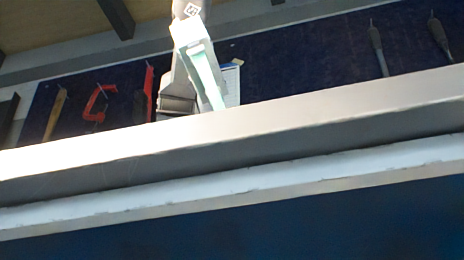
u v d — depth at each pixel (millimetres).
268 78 1510
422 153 401
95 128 1533
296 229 551
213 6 1748
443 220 537
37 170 454
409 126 398
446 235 568
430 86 386
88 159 444
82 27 1828
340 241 578
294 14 1643
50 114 1706
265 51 1593
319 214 522
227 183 438
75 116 1660
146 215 461
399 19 1509
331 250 599
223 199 438
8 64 1894
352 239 574
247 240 573
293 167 429
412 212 520
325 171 417
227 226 542
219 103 614
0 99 1883
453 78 385
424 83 390
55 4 1742
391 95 392
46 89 1806
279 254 607
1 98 1885
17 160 471
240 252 601
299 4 1615
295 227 546
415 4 1531
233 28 1689
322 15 1648
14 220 484
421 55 1392
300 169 426
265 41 1624
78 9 1761
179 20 746
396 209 514
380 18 1536
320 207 509
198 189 443
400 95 389
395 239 575
